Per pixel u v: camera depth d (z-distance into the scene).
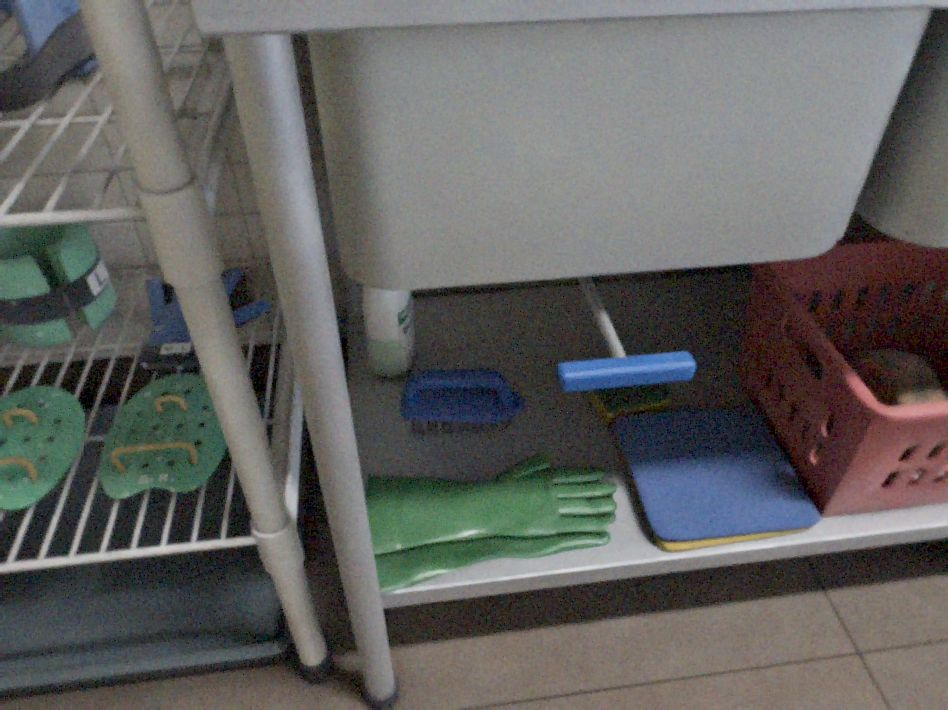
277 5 0.323
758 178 0.493
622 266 0.527
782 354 0.859
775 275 0.847
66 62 0.581
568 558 0.787
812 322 0.780
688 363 0.508
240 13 0.324
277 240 0.428
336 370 0.506
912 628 0.936
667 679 0.887
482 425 0.937
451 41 0.406
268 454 0.624
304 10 0.326
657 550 0.794
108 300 0.938
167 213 0.446
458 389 0.936
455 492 0.834
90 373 1.194
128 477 0.731
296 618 0.783
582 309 1.124
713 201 0.501
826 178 0.501
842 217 0.536
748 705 0.862
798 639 0.925
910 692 0.874
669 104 0.449
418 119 0.433
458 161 0.454
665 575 0.995
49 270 0.954
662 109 0.450
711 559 0.799
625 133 0.457
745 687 0.879
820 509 0.825
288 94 0.375
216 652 0.860
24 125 0.545
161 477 0.729
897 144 0.544
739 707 0.861
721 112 0.457
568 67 0.424
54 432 0.779
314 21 0.330
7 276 0.824
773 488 0.829
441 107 0.430
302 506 1.022
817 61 0.443
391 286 0.512
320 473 0.578
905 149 0.538
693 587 0.981
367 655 0.772
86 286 0.889
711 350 1.050
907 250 0.916
